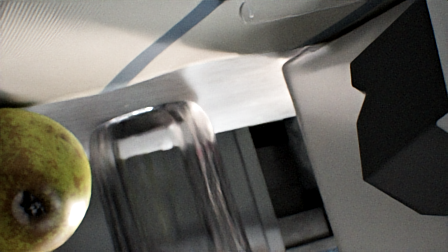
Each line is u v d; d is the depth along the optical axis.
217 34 0.373
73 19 0.301
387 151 0.074
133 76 0.390
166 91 0.454
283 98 0.568
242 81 0.483
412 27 0.079
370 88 0.080
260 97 0.542
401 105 0.075
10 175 0.341
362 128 0.078
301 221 5.846
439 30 0.075
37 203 0.344
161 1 0.312
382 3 0.402
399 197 0.076
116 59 0.365
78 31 0.315
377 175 0.075
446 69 0.072
